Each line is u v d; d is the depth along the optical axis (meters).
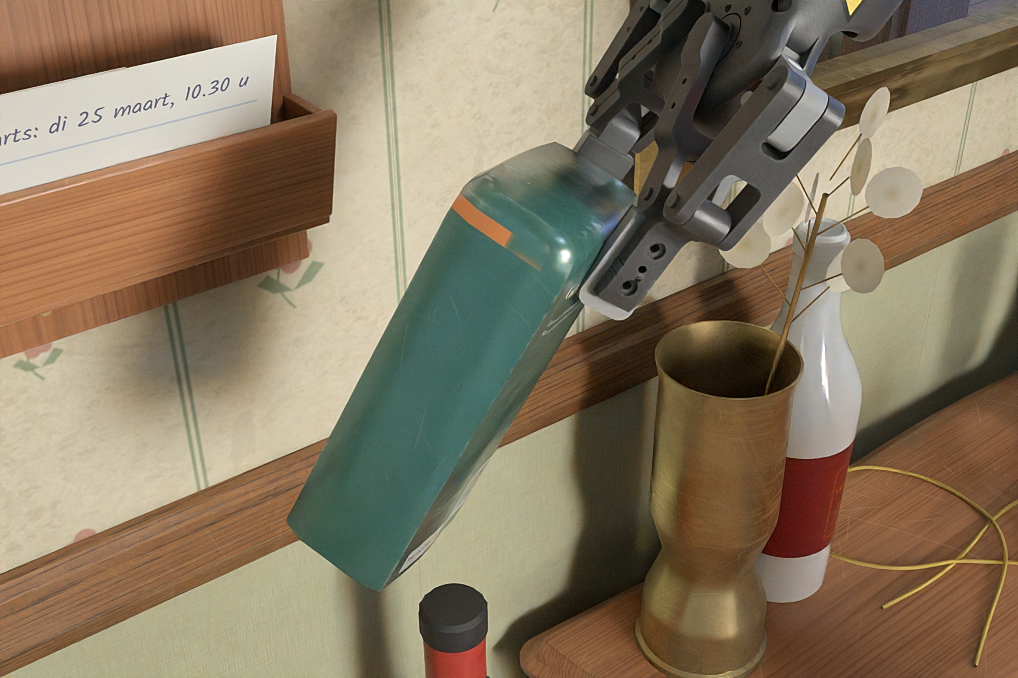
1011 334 1.185
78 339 0.580
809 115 0.370
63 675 0.660
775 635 0.855
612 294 0.419
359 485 0.454
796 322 0.780
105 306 0.573
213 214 0.547
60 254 0.511
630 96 0.457
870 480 1.000
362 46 0.607
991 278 1.111
